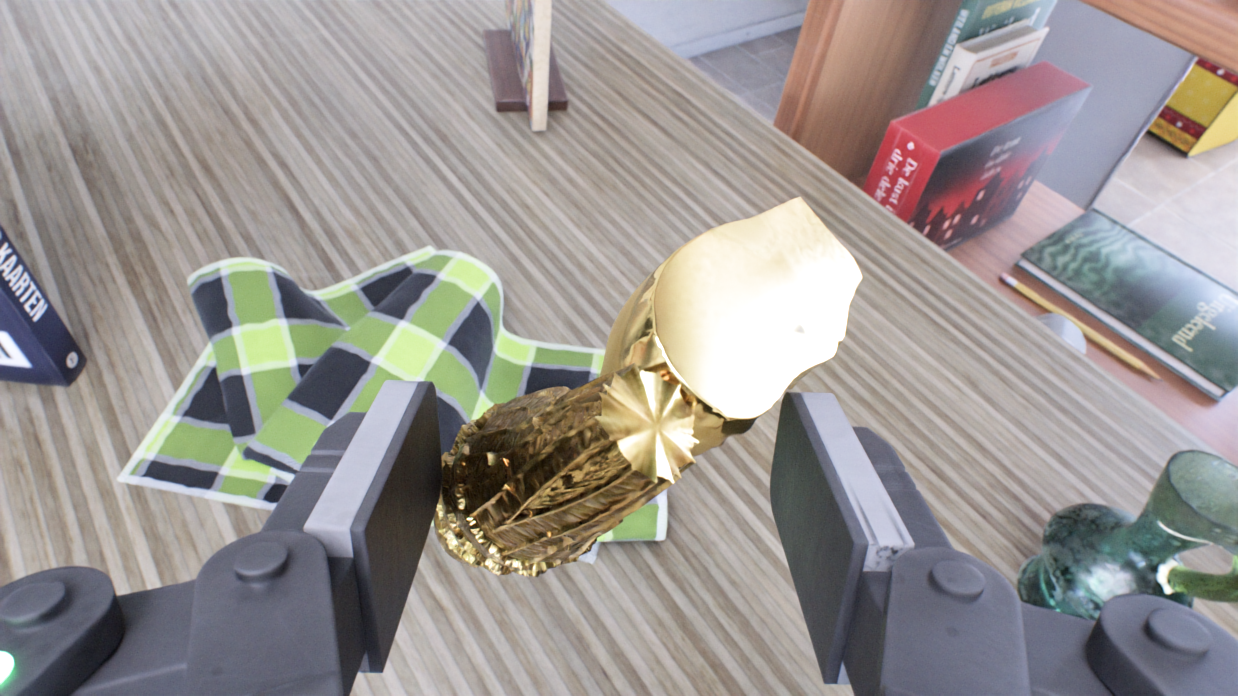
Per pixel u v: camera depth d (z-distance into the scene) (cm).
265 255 49.5
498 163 58.3
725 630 35.9
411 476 10.5
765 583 37.7
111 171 53.5
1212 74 219.9
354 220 52.5
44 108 57.5
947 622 7.3
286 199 53.3
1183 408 67.1
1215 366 68.8
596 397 8.3
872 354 48.7
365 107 61.6
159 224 50.4
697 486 41.0
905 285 53.4
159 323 44.9
